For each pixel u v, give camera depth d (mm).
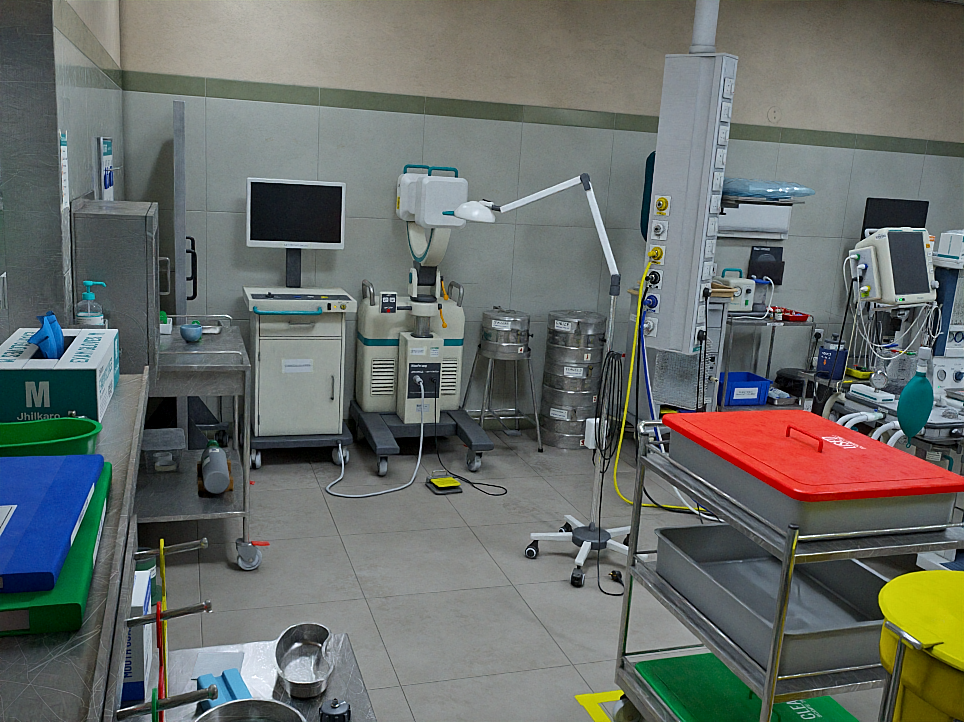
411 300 4914
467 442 4853
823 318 6320
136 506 3510
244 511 3527
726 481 2263
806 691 2052
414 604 3416
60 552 646
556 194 5504
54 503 729
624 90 5493
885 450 2315
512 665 3041
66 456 838
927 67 6122
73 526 693
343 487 4572
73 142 2522
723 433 2376
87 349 1113
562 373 5350
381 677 2922
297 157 4990
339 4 4883
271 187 4740
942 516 2130
